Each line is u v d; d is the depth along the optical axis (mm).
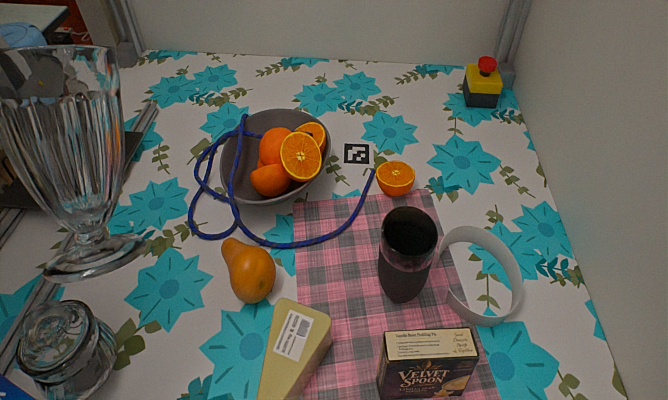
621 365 508
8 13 1200
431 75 944
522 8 839
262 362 515
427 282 591
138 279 588
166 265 604
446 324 550
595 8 600
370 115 844
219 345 528
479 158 765
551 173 712
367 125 823
